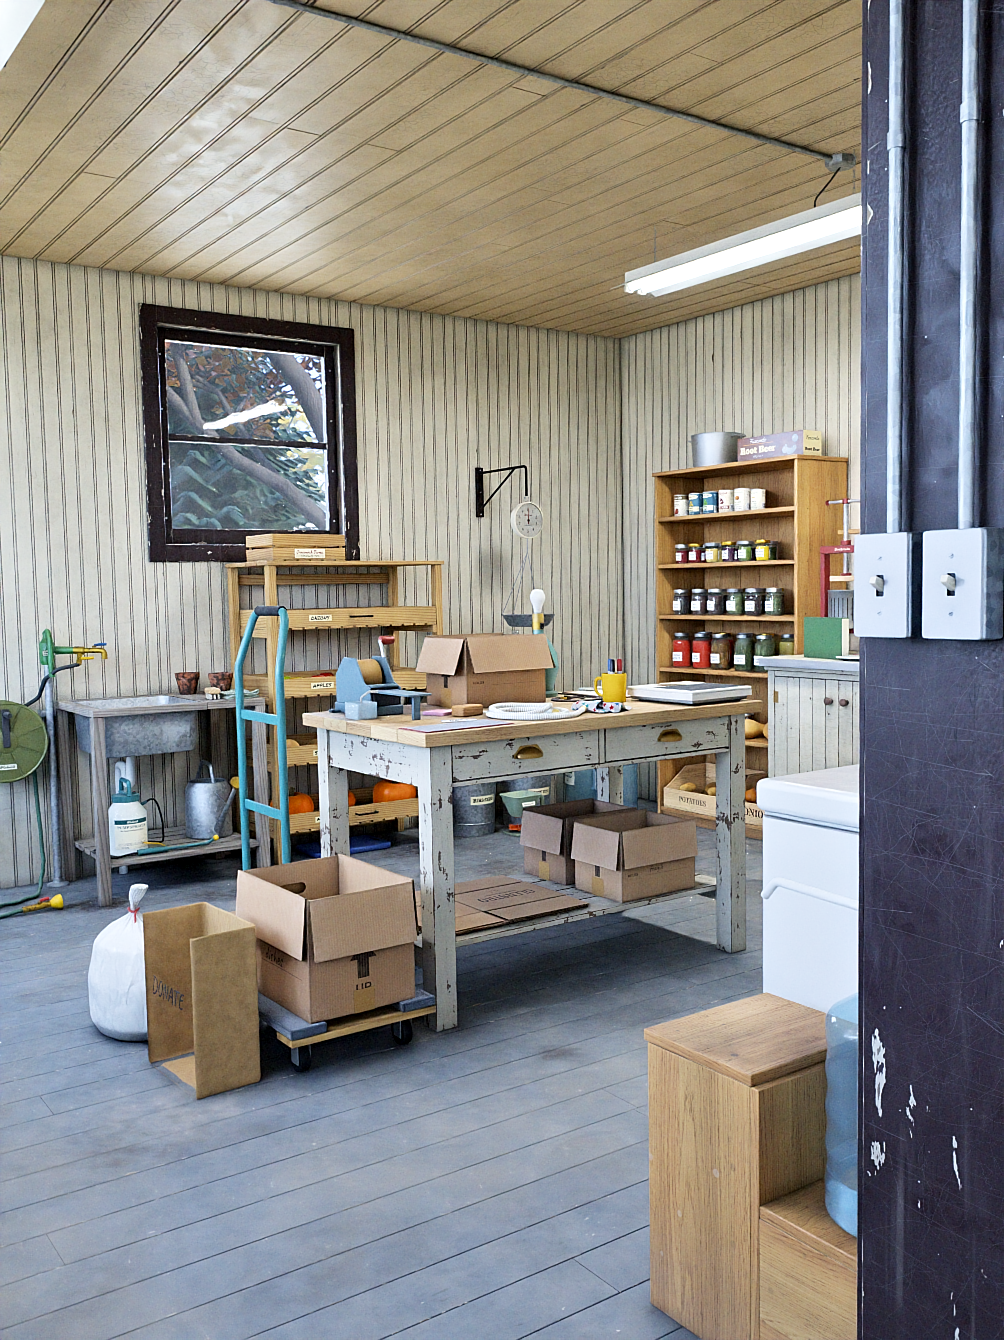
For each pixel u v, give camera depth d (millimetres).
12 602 5025
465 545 6307
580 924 4360
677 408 6498
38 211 4389
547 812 4280
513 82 3343
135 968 3241
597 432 6780
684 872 3956
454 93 3409
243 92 3370
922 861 1354
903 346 1334
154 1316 2041
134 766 5133
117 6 2867
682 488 6255
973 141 1228
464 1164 2559
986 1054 1302
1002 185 1227
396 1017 3135
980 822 1291
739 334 6099
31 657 5080
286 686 5241
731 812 3947
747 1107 1834
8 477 4990
